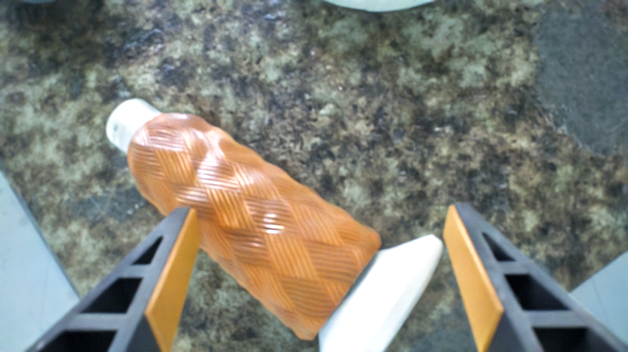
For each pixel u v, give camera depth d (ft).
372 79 0.500
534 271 0.281
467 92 0.493
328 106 0.499
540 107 0.488
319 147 0.496
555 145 0.483
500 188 0.482
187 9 0.518
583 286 0.609
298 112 0.500
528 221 0.477
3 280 0.649
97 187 0.504
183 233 0.331
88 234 0.499
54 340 0.245
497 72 0.494
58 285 0.644
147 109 0.448
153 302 0.270
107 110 0.512
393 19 0.505
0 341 0.641
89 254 0.497
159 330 0.277
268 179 0.391
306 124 0.499
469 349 0.468
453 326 0.471
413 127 0.493
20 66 0.522
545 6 0.498
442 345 0.469
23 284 0.647
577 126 0.484
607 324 0.603
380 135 0.494
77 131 0.511
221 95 0.507
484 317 0.279
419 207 0.484
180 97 0.509
